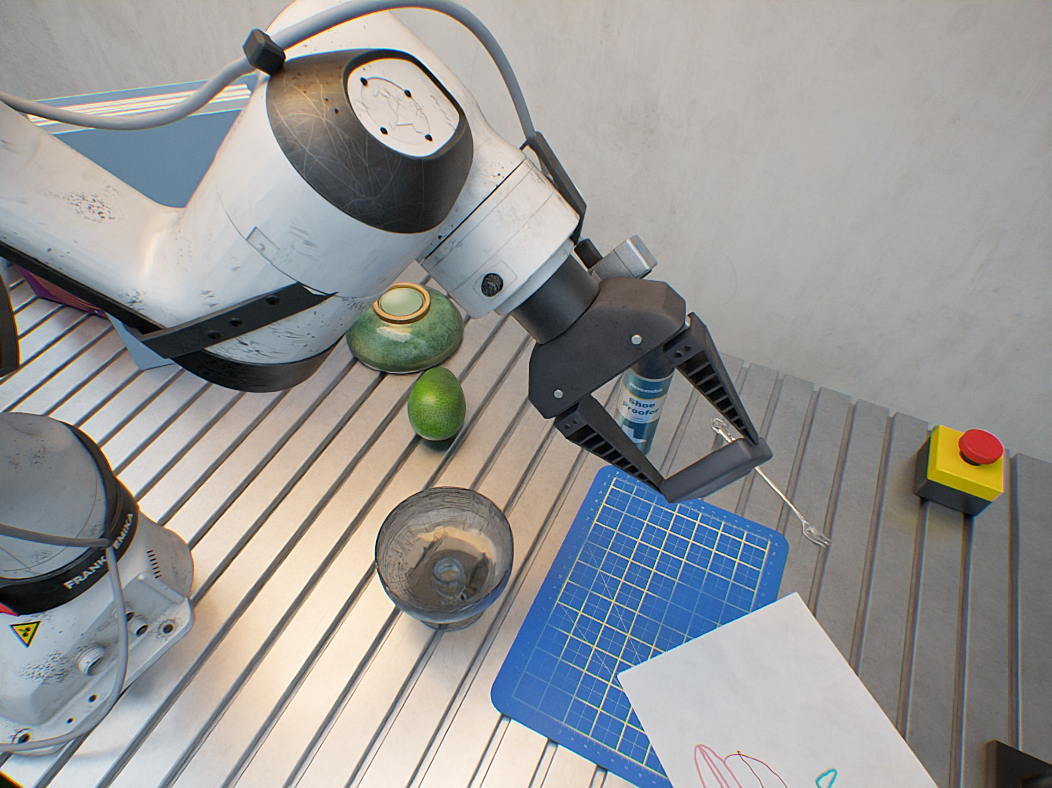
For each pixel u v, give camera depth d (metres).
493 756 0.580
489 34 0.321
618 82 0.952
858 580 0.693
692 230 1.078
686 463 0.782
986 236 0.914
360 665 0.628
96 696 0.593
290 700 0.615
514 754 0.580
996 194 0.871
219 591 0.668
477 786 0.574
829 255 1.020
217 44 1.167
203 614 0.653
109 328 0.904
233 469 0.761
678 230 1.088
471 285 0.367
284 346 0.323
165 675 0.615
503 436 0.805
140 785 0.558
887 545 0.719
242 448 0.780
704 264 1.116
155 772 0.565
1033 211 0.869
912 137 0.860
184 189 0.700
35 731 0.574
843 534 0.727
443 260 0.364
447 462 0.789
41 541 0.442
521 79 1.003
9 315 0.451
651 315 0.374
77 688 0.589
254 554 0.695
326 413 0.816
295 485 0.751
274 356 0.329
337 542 0.707
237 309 0.296
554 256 0.373
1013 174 0.847
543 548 0.707
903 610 0.673
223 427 0.799
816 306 1.093
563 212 0.369
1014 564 0.716
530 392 0.424
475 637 0.645
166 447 0.778
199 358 0.326
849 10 0.788
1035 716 0.611
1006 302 0.969
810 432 0.817
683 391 0.853
